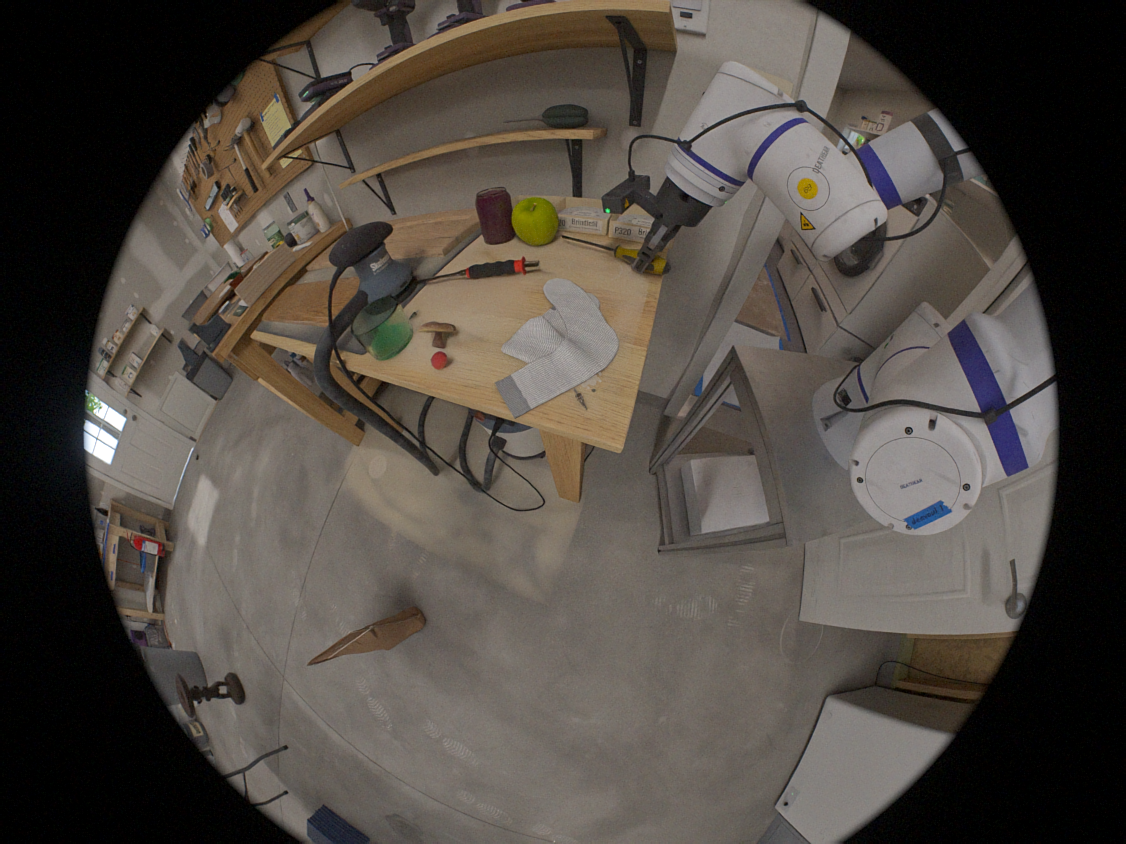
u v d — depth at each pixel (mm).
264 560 877
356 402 428
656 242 302
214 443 1237
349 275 489
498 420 783
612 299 380
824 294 1220
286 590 826
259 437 1247
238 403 1427
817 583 763
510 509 1069
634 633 845
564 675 777
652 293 389
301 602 814
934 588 243
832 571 705
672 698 708
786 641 751
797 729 516
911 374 132
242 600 727
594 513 1058
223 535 890
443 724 646
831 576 700
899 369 161
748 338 1485
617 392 305
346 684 663
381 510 1057
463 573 953
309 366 1056
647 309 370
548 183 510
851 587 576
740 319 1568
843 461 334
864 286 824
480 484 1116
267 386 1194
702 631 827
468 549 996
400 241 502
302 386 792
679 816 377
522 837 338
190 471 1092
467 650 813
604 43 164
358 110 249
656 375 1050
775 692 646
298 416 1309
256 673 527
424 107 317
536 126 374
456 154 454
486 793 479
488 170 496
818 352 1316
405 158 383
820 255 164
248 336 492
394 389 1356
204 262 811
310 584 865
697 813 371
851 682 556
